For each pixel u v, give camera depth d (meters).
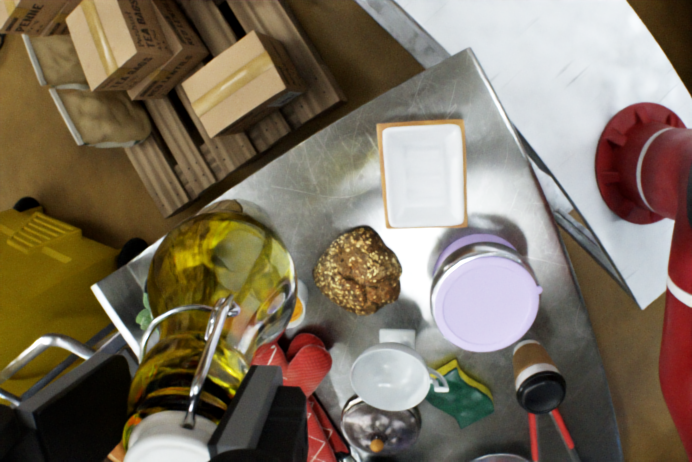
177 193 1.380
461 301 0.438
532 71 0.539
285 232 0.538
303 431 0.075
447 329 0.451
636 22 0.469
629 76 0.503
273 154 1.414
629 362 1.409
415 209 0.465
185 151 1.320
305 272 0.552
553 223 0.465
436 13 0.539
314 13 1.219
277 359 0.559
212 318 0.101
